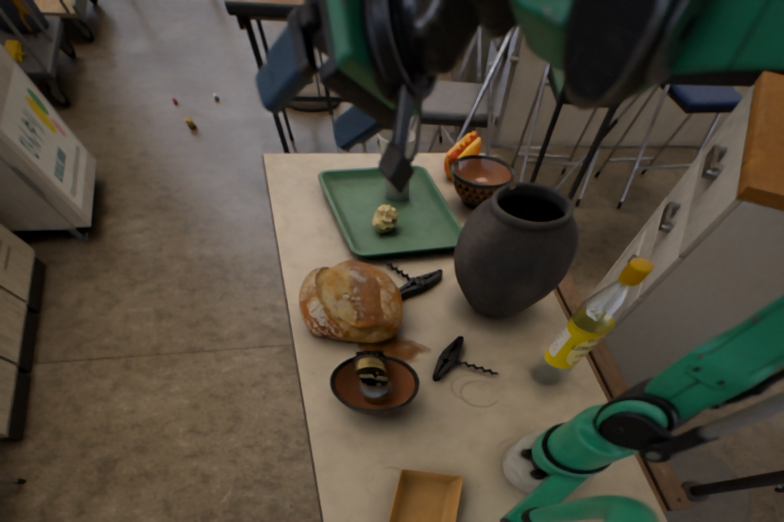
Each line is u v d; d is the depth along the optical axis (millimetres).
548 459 347
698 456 1188
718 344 172
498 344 520
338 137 244
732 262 698
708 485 1063
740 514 1124
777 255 663
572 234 395
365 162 645
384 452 444
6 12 1564
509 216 368
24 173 1144
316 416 454
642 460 803
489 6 141
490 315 519
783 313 145
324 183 583
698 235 668
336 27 159
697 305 816
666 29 113
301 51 170
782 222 609
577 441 295
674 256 736
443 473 440
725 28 114
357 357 390
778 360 159
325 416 455
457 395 483
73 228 1343
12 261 1191
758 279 718
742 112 734
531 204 430
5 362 1087
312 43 170
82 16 1794
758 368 166
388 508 418
